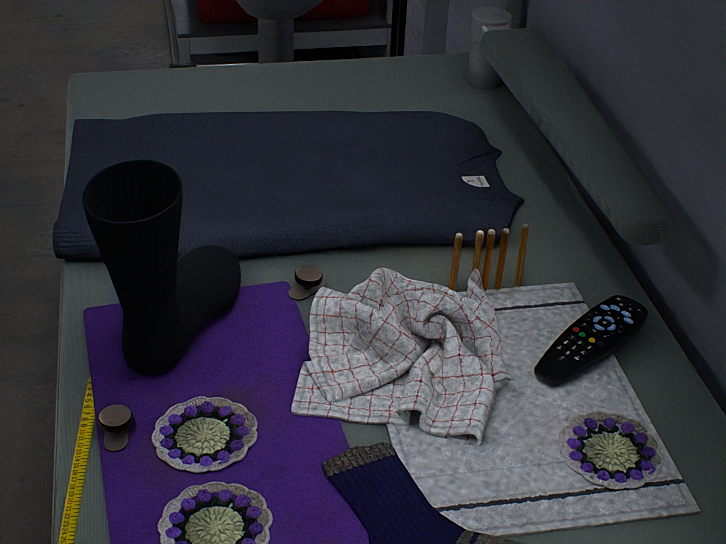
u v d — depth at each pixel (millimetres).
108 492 1207
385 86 2012
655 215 1401
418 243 1600
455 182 1737
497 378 1349
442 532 1169
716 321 1461
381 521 1178
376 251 1595
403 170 1748
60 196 3137
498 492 1226
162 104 1927
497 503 1213
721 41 1387
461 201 1662
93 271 1533
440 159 1774
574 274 1568
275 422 1303
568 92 1665
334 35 3066
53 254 2913
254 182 1687
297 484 1226
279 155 1762
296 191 1663
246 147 1775
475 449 1279
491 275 1559
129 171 1258
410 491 1212
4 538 2157
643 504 1221
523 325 1464
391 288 1500
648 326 1479
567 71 1723
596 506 1216
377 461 1246
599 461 1267
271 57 2461
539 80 1694
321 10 3065
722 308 1442
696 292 1509
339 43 3084
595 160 1506
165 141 1773
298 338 1427
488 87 2016
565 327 1464
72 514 1184
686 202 1515
